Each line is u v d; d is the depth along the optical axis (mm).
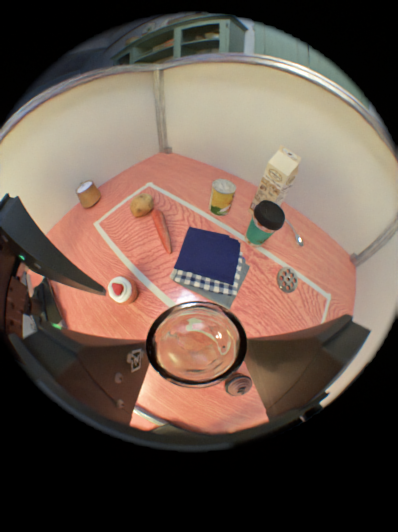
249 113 356
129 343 51
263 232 318
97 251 370
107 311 271
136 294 285
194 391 163
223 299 299
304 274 334
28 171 197
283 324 256
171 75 346
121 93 329
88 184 438
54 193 366
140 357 57
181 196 514
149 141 656
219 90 336
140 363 54
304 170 369
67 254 352
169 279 336
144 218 449
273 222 279
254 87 256
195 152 662
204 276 323
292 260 365
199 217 455
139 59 445
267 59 113
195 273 326
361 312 148
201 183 565
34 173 230
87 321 243
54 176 329
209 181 576
